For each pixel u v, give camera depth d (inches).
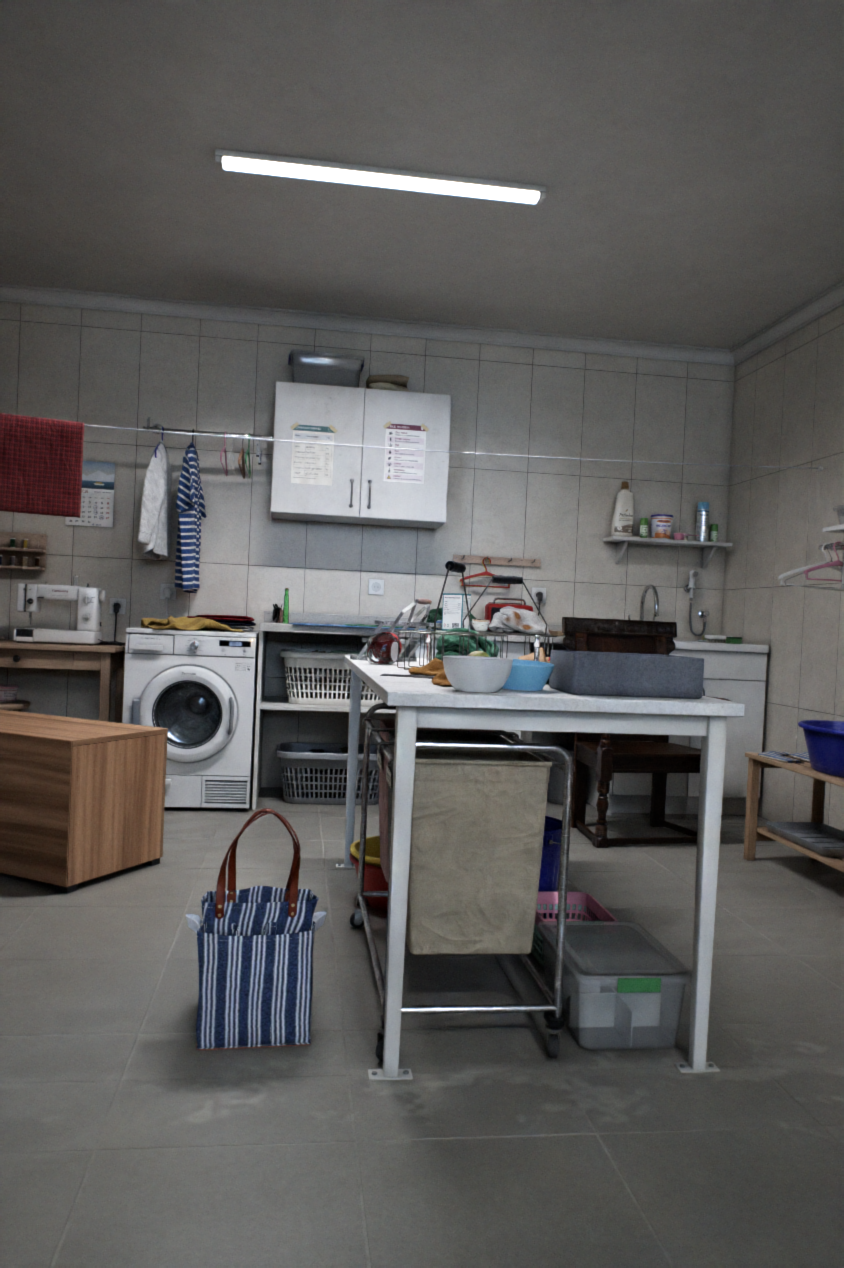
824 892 136.00
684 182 131.60
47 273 179.31
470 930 80.63
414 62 106.18
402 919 74.64
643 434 208.13
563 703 74.93
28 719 138.43
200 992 78.35
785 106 111.63
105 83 113.29
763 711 189.34
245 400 195.86
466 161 128.42
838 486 168.03
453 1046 81.22
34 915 110.39
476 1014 88.09
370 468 186.44
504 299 182.24
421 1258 54.04
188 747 169.78
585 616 207.34
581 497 206.52
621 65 104.99
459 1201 59.52
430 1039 82.38
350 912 116.88
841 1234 57.94
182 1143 64.59
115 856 126.79
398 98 113.66
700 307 181.75
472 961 101.83
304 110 117.32
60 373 190.59
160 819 134.81
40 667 173.80
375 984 94.22
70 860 119.38
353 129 121.35
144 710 168.15
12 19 101.67
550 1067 78.17
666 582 209.75
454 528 202.73
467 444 202.66
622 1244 56.06
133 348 192.45
